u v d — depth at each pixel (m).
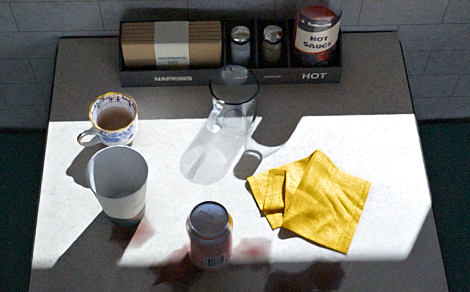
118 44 1.353
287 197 1.166
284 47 1.328
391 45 1.355
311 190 1.158
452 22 1.368
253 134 1.249
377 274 1.116
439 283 1.109
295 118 1.268
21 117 1.581
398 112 1.275
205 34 1.249
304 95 1.294
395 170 1.213
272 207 1.163
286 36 1.288
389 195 1.188
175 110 1.275
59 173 1.207
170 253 1.132
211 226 1.024
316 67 1.272
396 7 1.330
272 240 1.145
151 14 1.326
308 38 1.223
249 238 1.146
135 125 1.199
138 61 1.274
